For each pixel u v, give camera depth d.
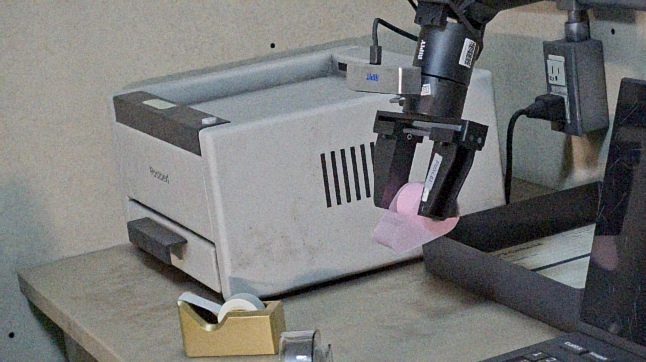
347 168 1.714
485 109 1.776
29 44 1.958
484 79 1.769
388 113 1.559
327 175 1.704
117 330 1.683
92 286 1.855
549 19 1.946
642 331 1.360
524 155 2.072
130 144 1.893
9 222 1.984
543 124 2.012
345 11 2.134
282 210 1.689
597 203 1.832
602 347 1.393
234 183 1.660
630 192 1.392
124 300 1.784
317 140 1.693
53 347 2.035
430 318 1.590
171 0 2.027
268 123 1.666
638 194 1.382
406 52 2.184
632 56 1.806
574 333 1.436
